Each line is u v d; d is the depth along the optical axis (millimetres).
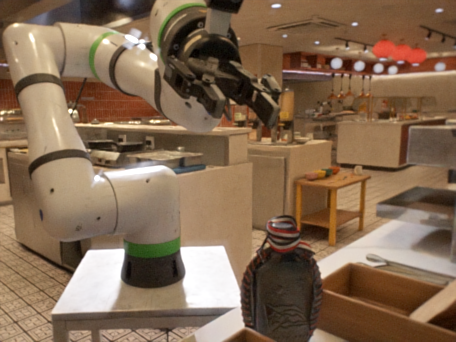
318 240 3793
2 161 5413
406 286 682
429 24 6638
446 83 12098
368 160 7590
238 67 458
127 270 894
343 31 7101
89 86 9340
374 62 12631
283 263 575
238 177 2586
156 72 711
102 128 3285
